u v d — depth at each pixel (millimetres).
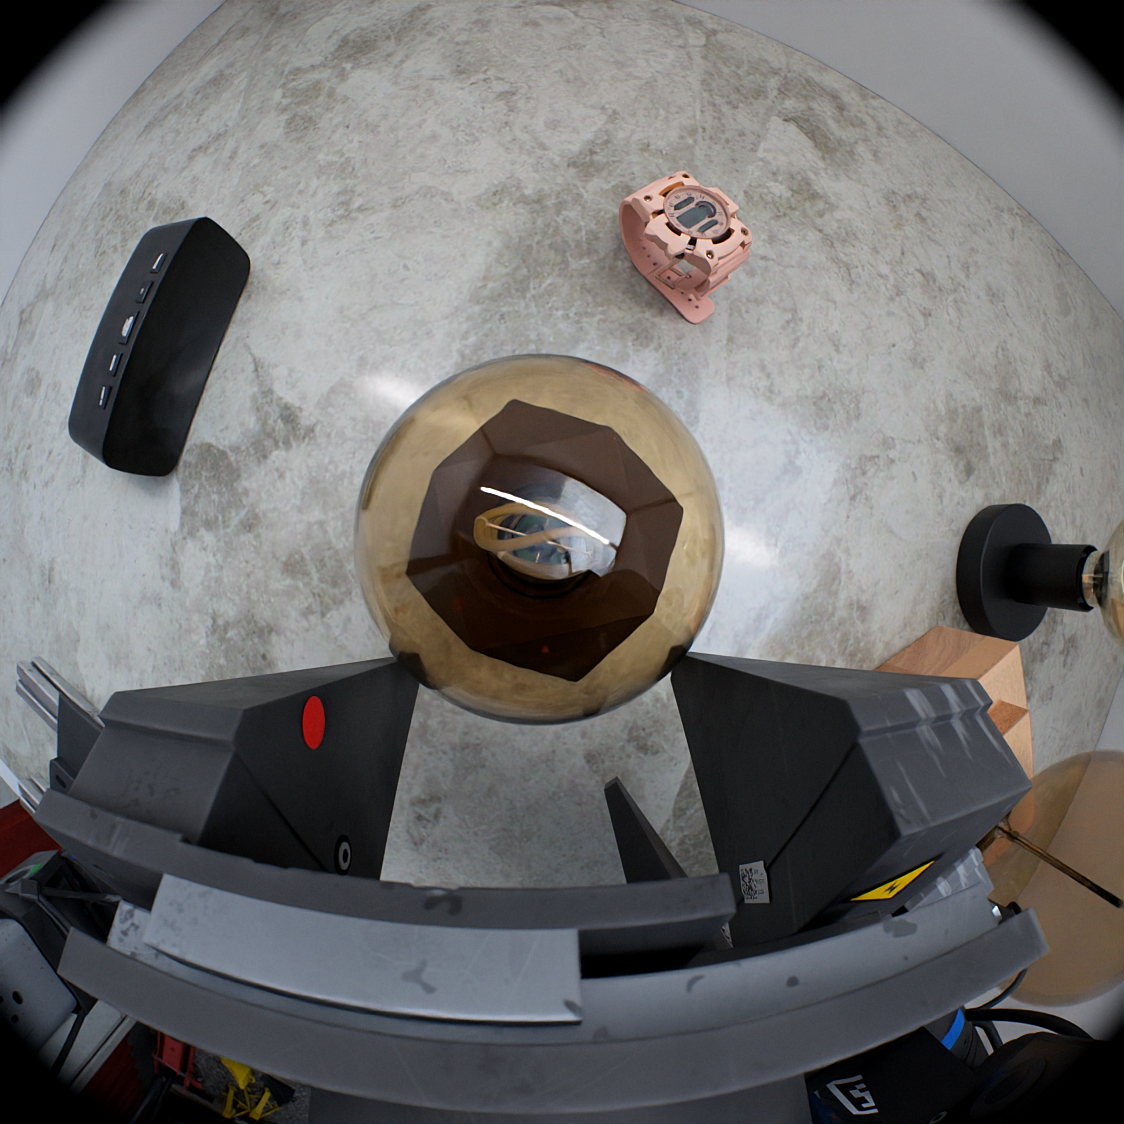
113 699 52
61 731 246
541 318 285
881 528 297
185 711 53
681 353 288
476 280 282
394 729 119
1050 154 211
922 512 298
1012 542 274
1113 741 296
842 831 55
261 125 268
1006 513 273
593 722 295
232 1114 967
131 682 283
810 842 63
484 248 282
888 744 53
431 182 278
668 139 282
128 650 282
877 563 298
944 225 291
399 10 266
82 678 281
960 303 294
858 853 50
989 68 176
